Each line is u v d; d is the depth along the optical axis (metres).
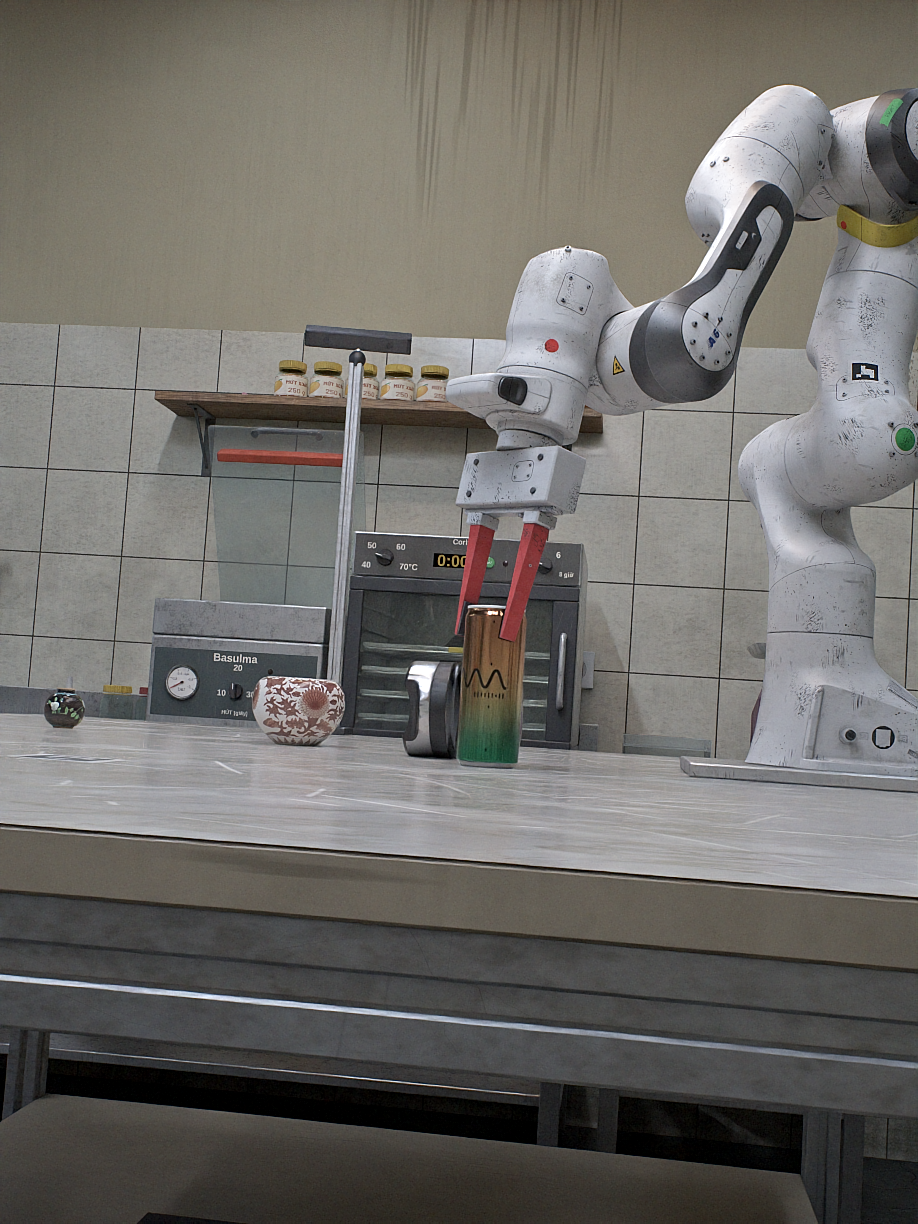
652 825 0.662
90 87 3.320
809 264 3.086
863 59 3.108
